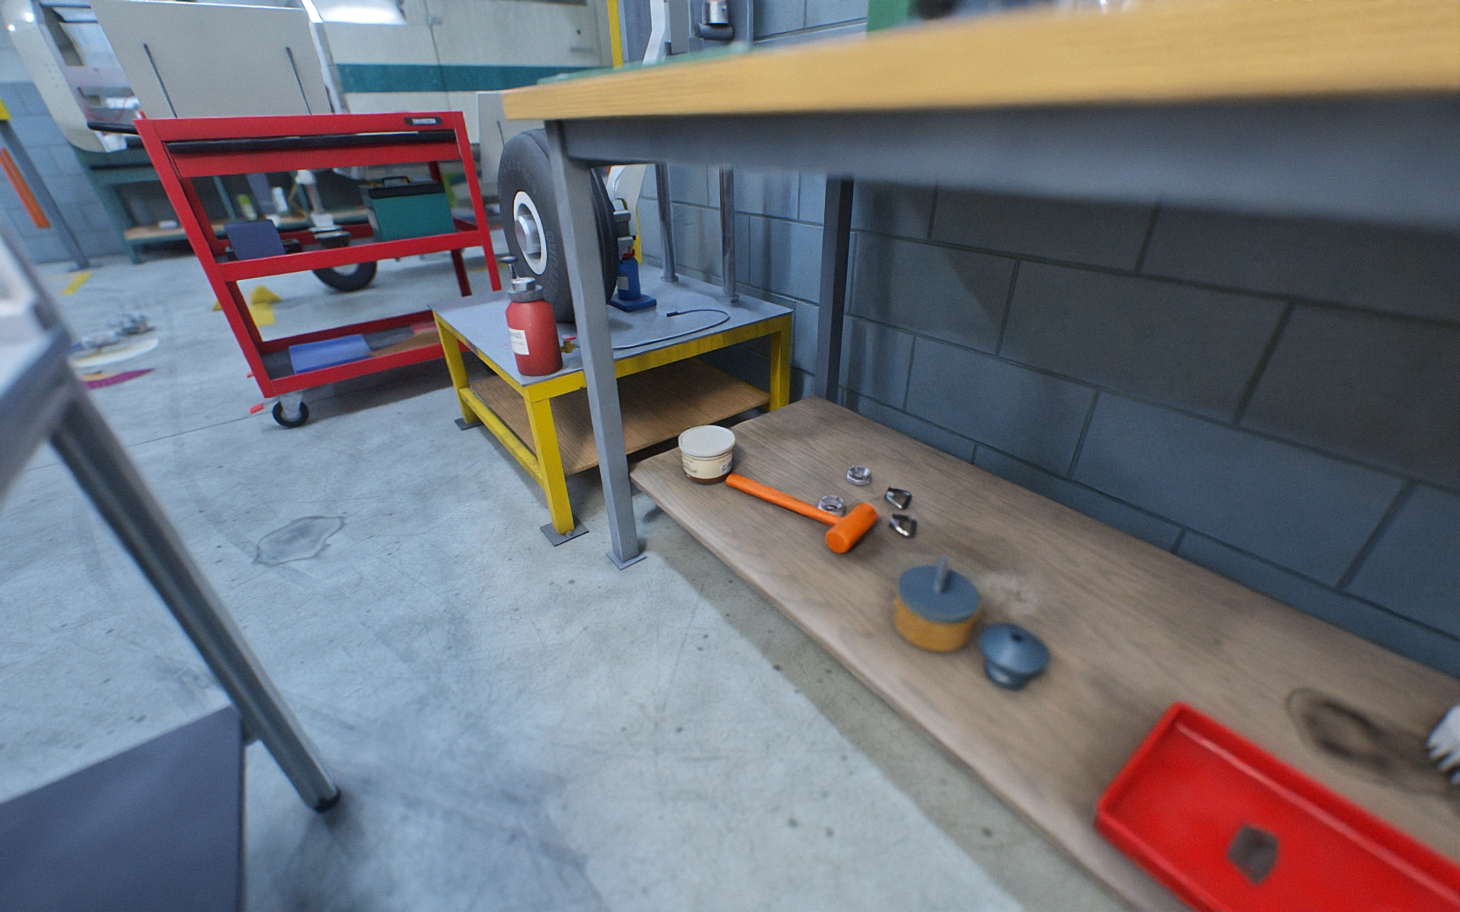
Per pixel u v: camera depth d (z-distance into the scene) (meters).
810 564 0.955
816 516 1.031
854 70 0.395
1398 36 0.214
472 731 0.957
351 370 1.947
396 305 3.241
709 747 0.920
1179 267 0.914
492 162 2.120
